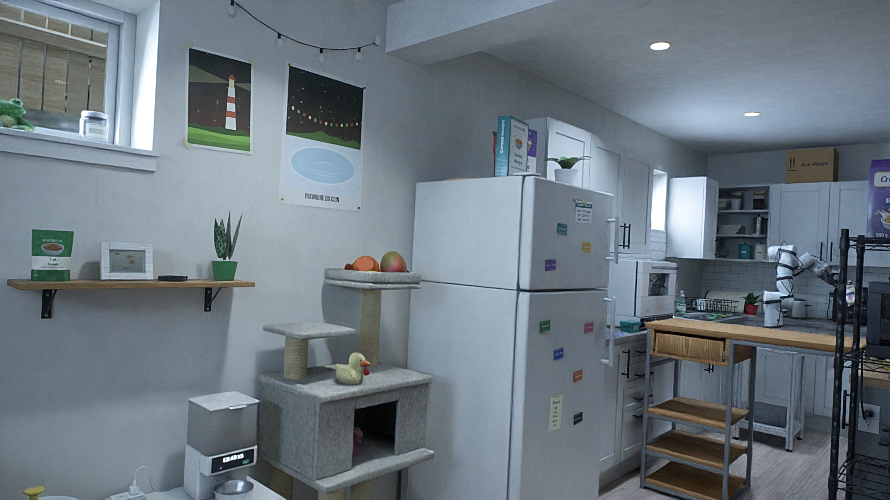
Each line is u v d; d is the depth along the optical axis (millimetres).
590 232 2678
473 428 2494
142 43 2046
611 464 3278
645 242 4116
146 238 1941
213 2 2083
